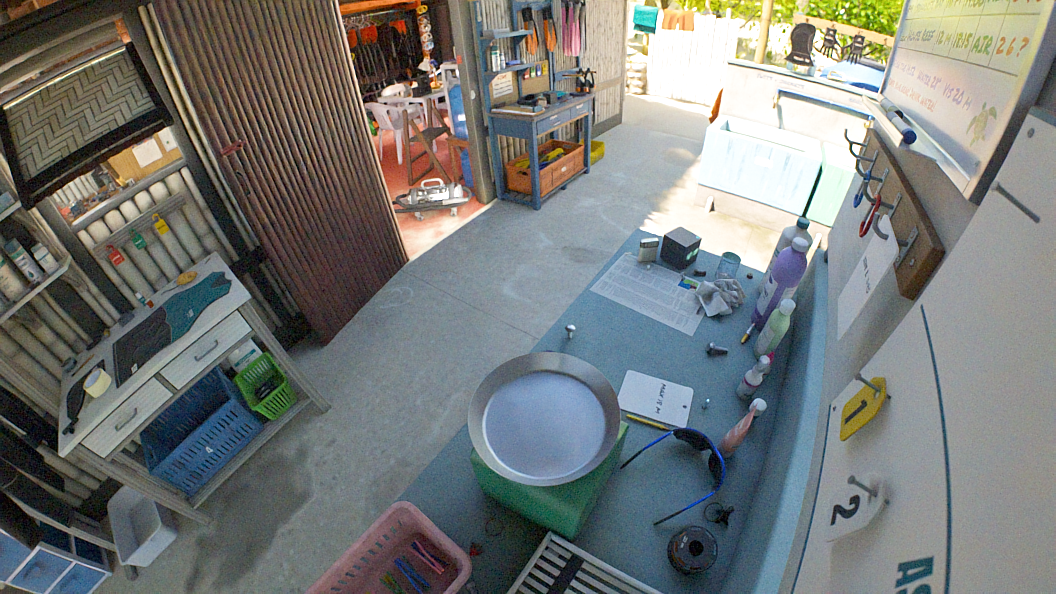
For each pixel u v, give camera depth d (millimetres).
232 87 1092
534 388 515
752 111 2648
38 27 459
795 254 687
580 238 2630
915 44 351
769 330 710
